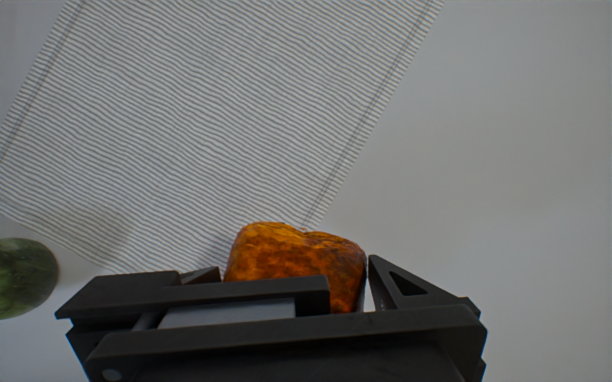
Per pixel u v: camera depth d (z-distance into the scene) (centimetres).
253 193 19.4
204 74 19.0
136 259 19.4
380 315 6.7
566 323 20.6
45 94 18.8
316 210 19.6
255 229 13.6
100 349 6.2
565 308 20.6
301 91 19.2
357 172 19.7
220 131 19.2
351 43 19.1
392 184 19.8
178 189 19.3
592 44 19.8
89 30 18.6
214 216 19.4
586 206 20.3
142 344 6.3
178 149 19.2
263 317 7.2
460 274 20.3
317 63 19.1
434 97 19.6
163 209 19.3
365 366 5.8
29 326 19.7
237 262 12.5
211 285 8.2
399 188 19.9
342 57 19.1
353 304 12.2
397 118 19.6
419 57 19.5
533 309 20.5
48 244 19.4
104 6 18.6
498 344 20.6
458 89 19.7
